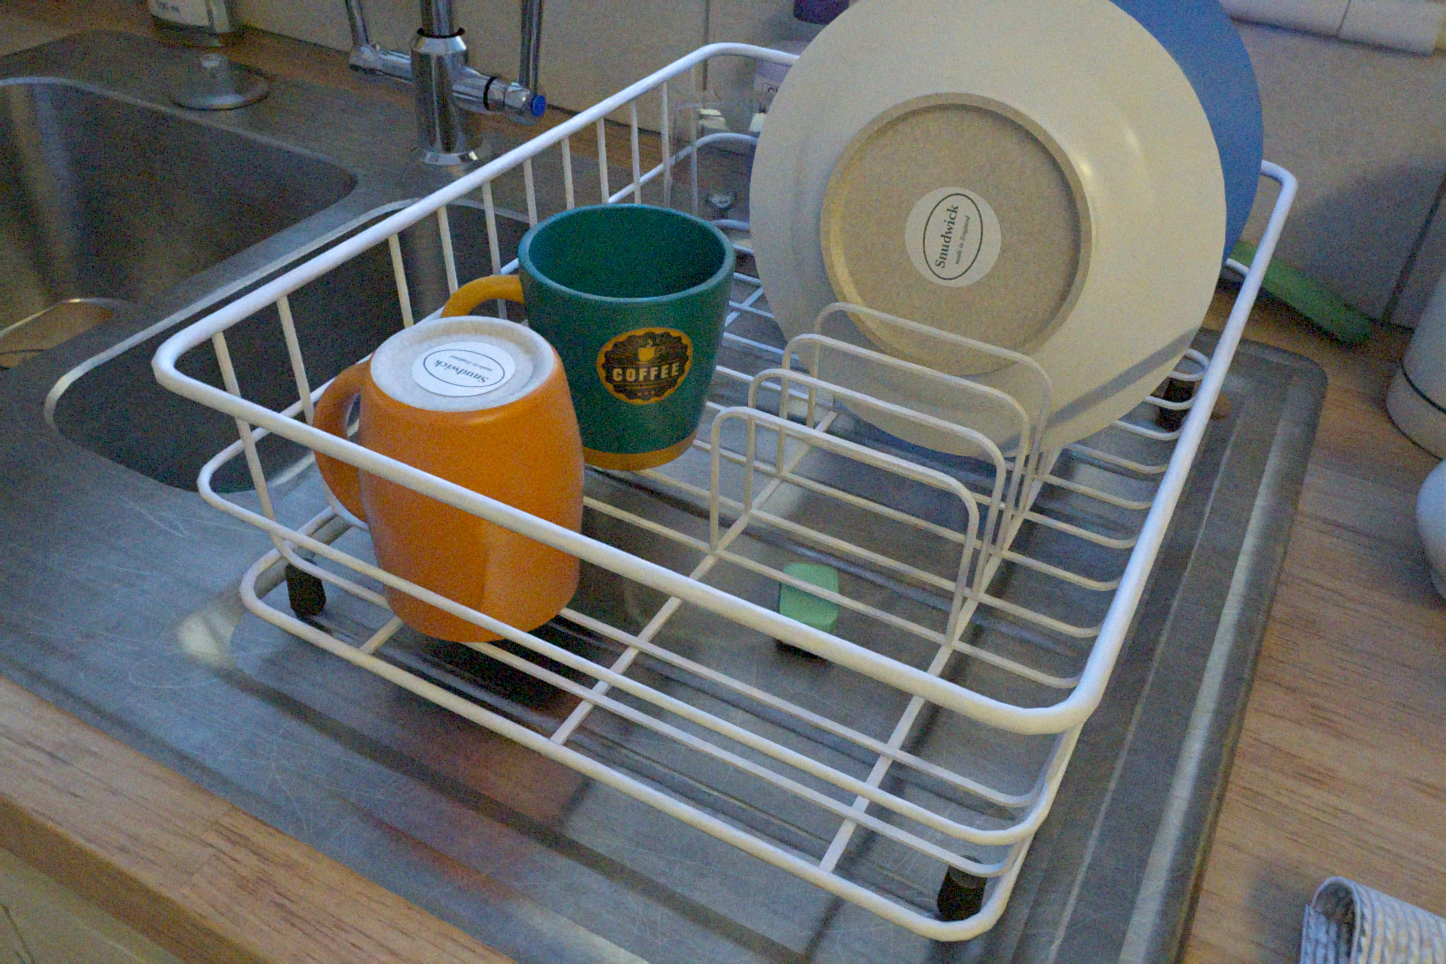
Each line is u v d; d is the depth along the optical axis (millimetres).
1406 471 590
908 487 565
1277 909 391
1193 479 581
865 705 457
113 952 525
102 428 616
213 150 855
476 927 368
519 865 387
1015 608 466
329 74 935
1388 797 430
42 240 948
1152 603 508
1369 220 681
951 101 462
